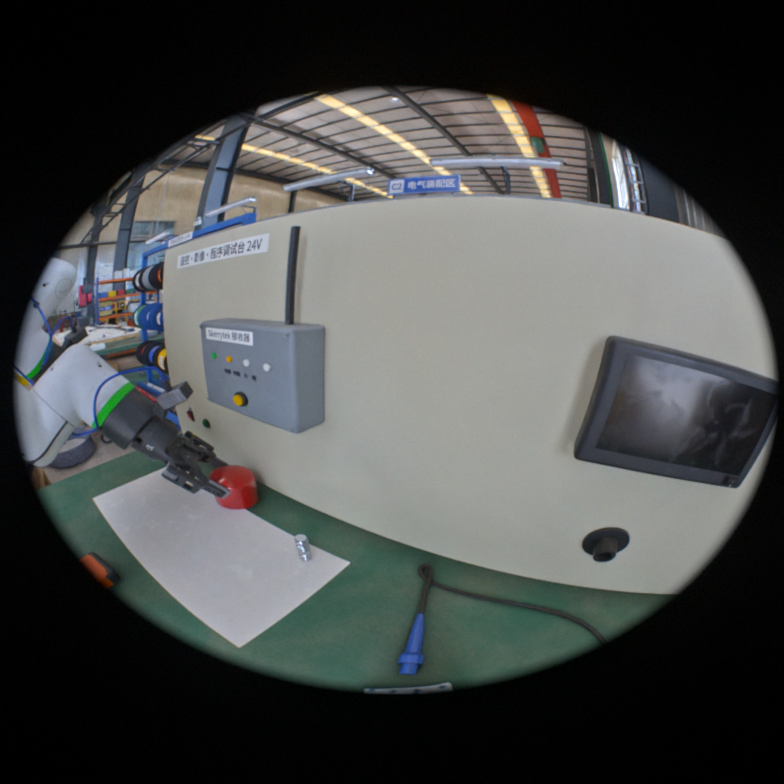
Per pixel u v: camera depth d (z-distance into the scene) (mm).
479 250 246
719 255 141
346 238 297
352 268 307
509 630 245
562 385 253
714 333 170
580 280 217
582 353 237
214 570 311
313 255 322
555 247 215
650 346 182
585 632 215
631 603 244
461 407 305
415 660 194
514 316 254
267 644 208
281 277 353
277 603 278
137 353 1720
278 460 474
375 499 403
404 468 362
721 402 157
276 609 267
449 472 336
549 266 224
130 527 342
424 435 334
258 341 332
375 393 345
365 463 387
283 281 353
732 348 163
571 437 263
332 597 302
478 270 253
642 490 239
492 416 293
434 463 341
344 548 397
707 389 162
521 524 315
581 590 295
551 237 213
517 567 338
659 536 236
